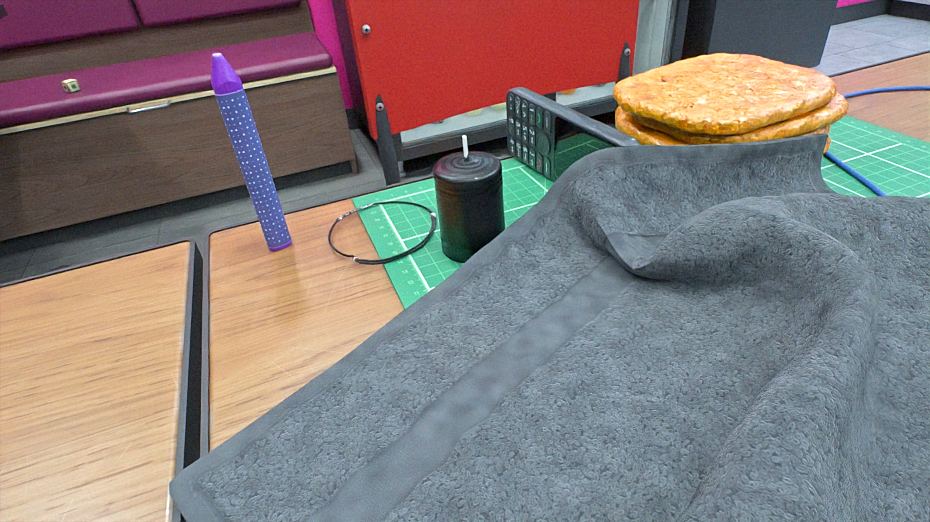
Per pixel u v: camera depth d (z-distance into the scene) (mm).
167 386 233
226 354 246
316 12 2201
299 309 269
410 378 218
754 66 347
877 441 176
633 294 247
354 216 341
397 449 192
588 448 184
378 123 671
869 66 486
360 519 172
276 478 187
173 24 2018
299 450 196
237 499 181
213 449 199
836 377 162
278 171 1969
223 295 284
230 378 234
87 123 1673
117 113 1689
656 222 280
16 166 1663
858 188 314
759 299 224
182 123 1771
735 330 221
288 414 210
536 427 192
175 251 324
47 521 185
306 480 185
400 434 197
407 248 302
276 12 2121
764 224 220
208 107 1775
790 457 147
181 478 190
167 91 1694
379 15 613
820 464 148
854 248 240
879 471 169
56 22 1852
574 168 284
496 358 222
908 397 192
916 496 163
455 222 271
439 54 674
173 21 1976
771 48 2236
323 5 2198
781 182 306
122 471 199
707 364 210
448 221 274
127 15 1914
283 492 182
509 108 368
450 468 183
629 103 320
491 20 687
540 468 179
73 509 188
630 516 165
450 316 245
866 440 175
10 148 1633
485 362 220
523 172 366
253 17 2101
